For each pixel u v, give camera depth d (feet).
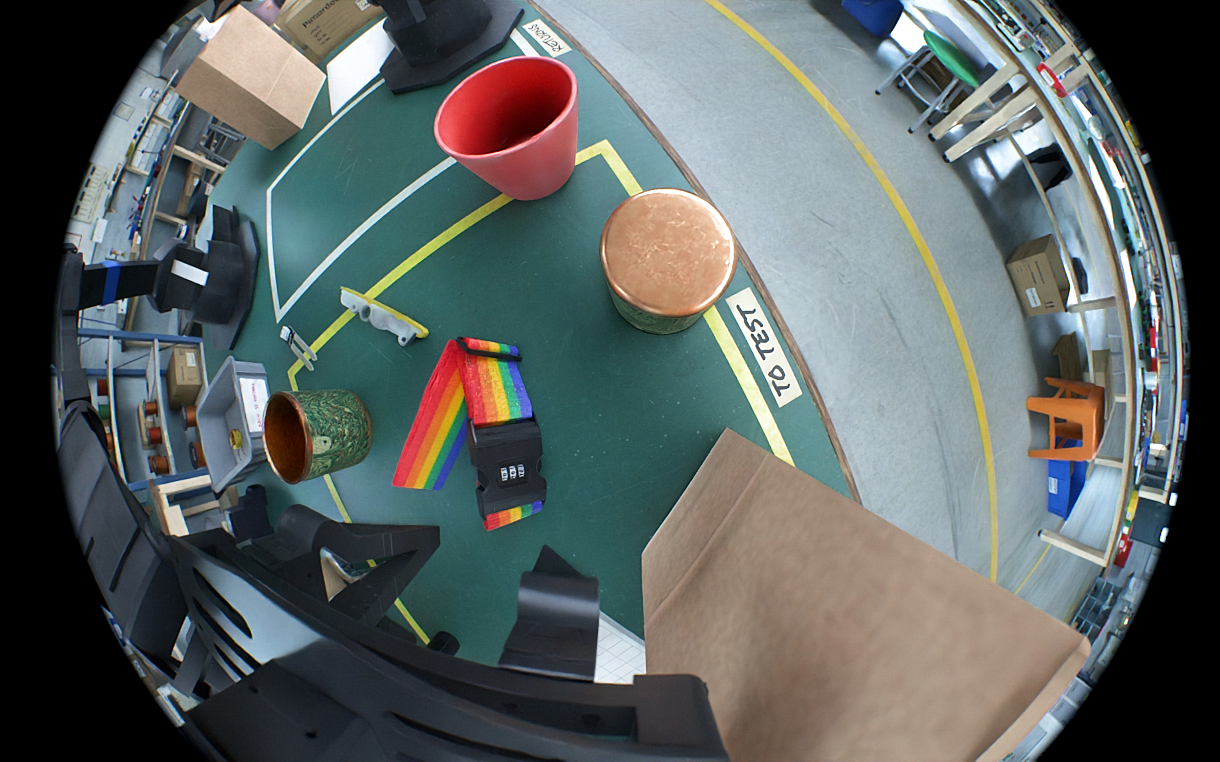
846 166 3.266
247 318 1.031
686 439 0.920
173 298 0.641
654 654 0.477
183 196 2.970
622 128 0.937
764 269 3.324
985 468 3.091
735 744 0.192
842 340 3.270
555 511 0.937
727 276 0.616
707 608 0.434
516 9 0.931
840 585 0.239
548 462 0.939
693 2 3.385
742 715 0.218
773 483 0.493
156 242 2.498
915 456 3.191
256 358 1.022
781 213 3.316
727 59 3.354
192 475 2.491
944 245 3.173
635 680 0.166
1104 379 2.076
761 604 0.323
